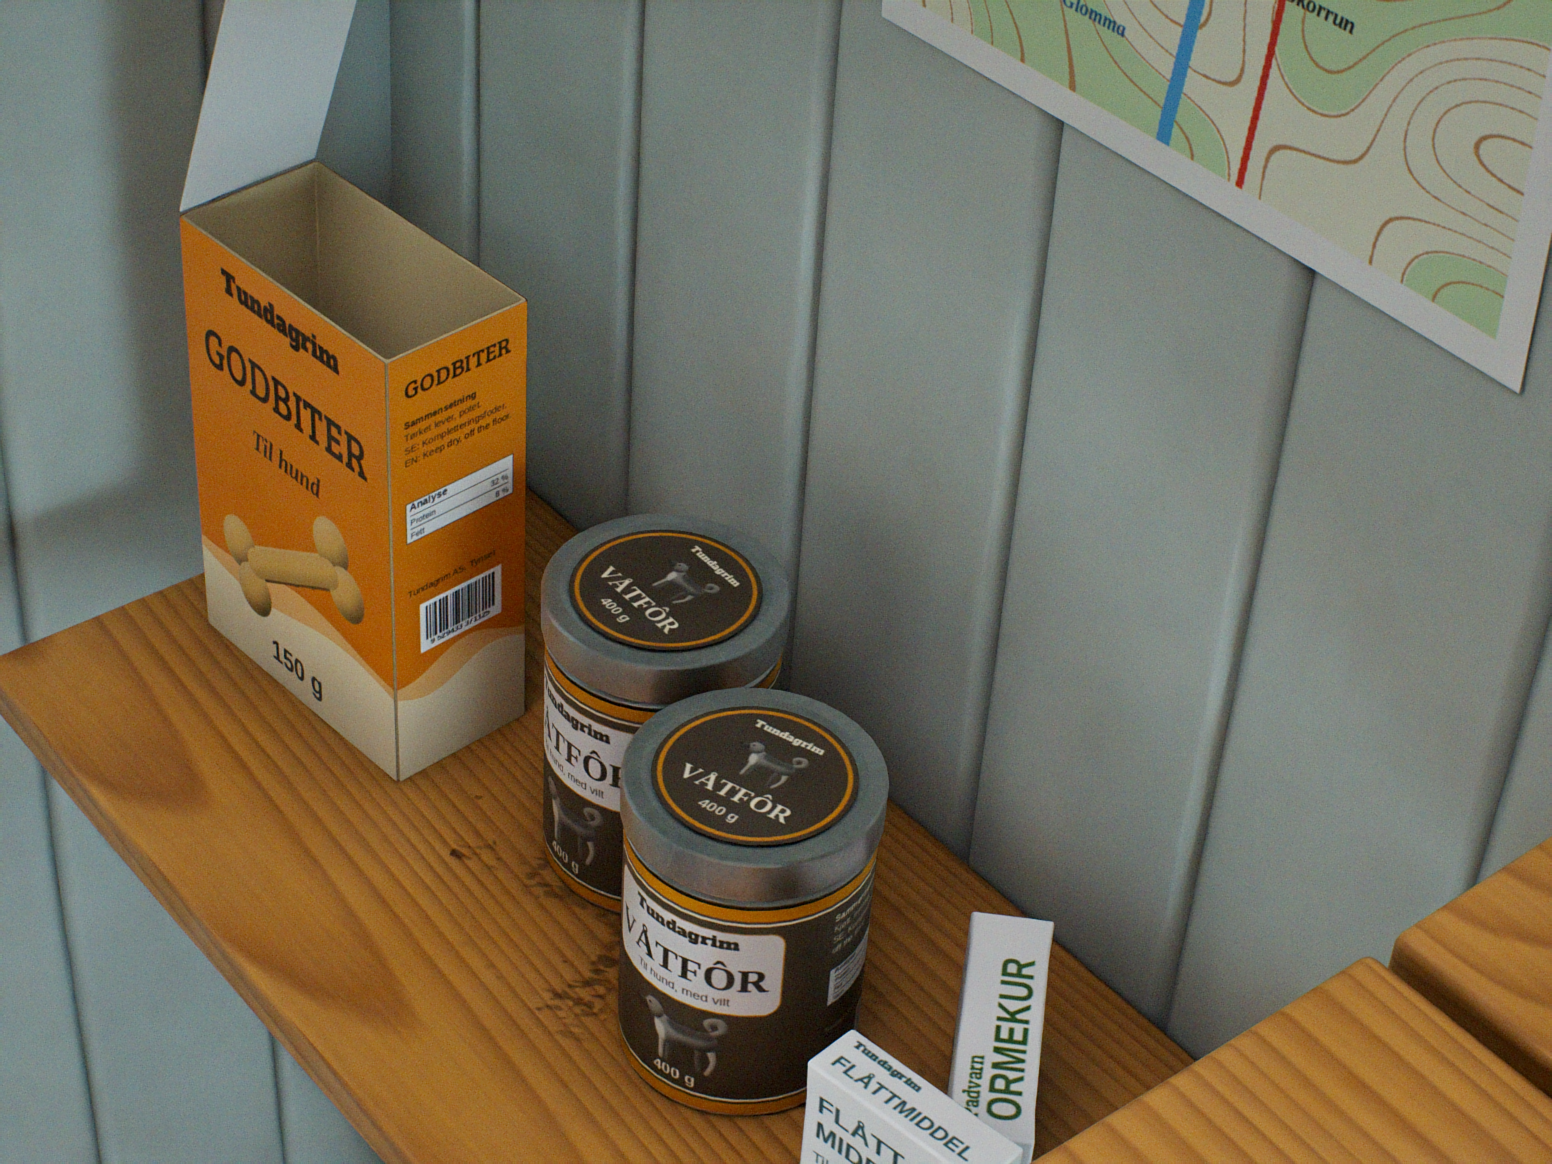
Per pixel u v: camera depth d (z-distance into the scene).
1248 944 0.887
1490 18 0.682
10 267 1.051
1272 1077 0.530
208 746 1.015
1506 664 0.757
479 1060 0.910
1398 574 0.778
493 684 1.016
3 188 1.031
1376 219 0.737
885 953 0.955
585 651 0.900
